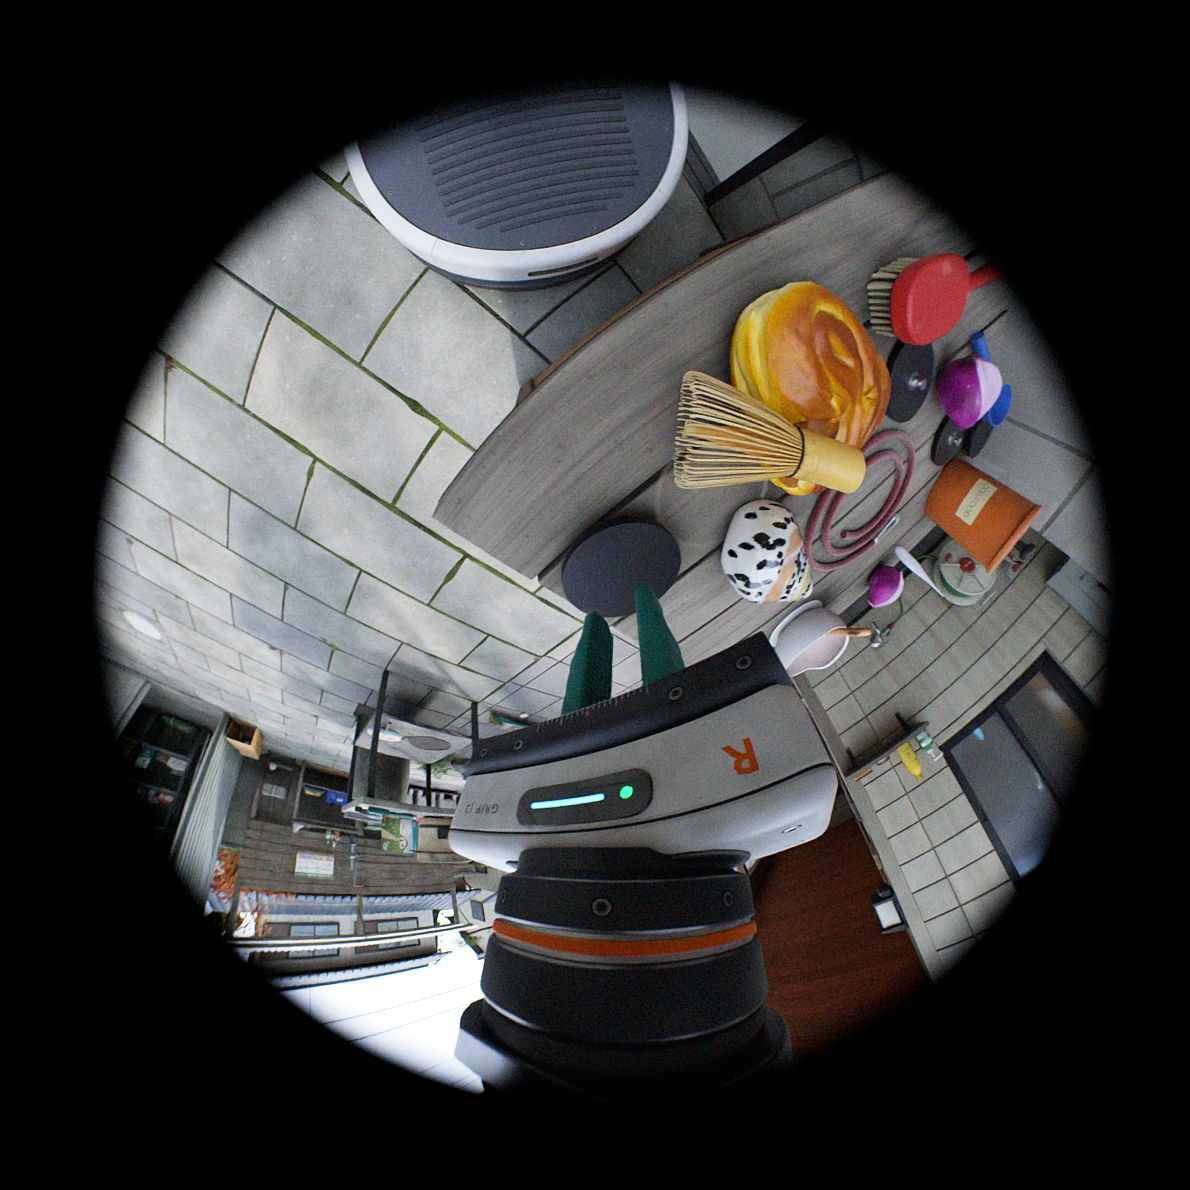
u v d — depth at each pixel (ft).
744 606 1.052
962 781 1.799
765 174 0.540
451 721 5.696
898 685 3.096
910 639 3.200
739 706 0.188
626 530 0.608
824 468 0.389
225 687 3.158
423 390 1.737
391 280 1.030
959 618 2.623
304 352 1.093
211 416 0.934
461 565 3.056
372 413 1.694
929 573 3.237
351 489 2.055
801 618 1.156
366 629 3.288
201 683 2.825
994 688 1.866
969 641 2.392
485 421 2.099
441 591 3.225
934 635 2.892
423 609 3.332
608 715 0.261
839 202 0.167
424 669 4.177
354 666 3.742
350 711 4.705
